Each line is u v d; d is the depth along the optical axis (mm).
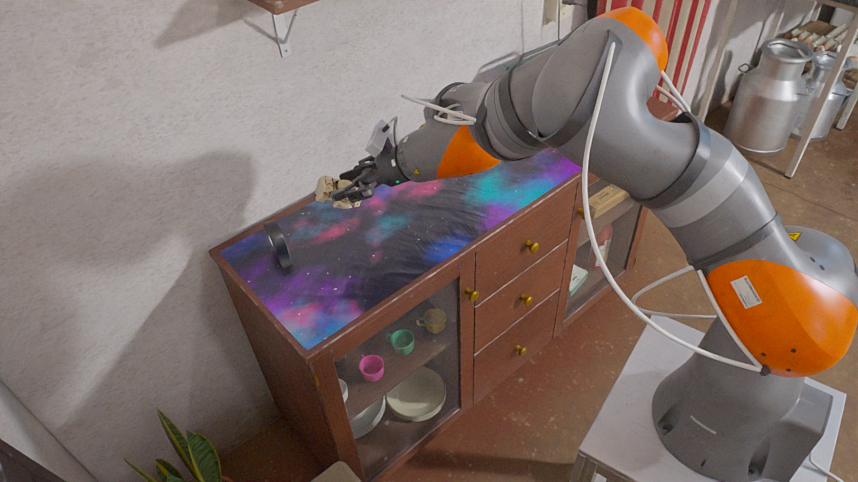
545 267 1704
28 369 1261
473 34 1666
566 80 714
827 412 934
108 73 1073
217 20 1160
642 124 727
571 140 737
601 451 1065
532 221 1511
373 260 1348
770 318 752
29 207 1097
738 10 2790
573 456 1831
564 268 1801
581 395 1985
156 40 1101
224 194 1380
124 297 1336
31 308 1198
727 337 948
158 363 1501
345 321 1223
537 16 1814
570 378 2034
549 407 1957
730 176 749
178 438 1477
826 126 2917
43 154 1067
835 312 745
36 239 1135
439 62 1633
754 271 753
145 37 1085
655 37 746
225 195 1383
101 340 1352
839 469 1757
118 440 1539
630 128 721
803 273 745
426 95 1665
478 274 1462
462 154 1089
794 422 932
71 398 1374
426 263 1335
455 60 1671
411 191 1522
